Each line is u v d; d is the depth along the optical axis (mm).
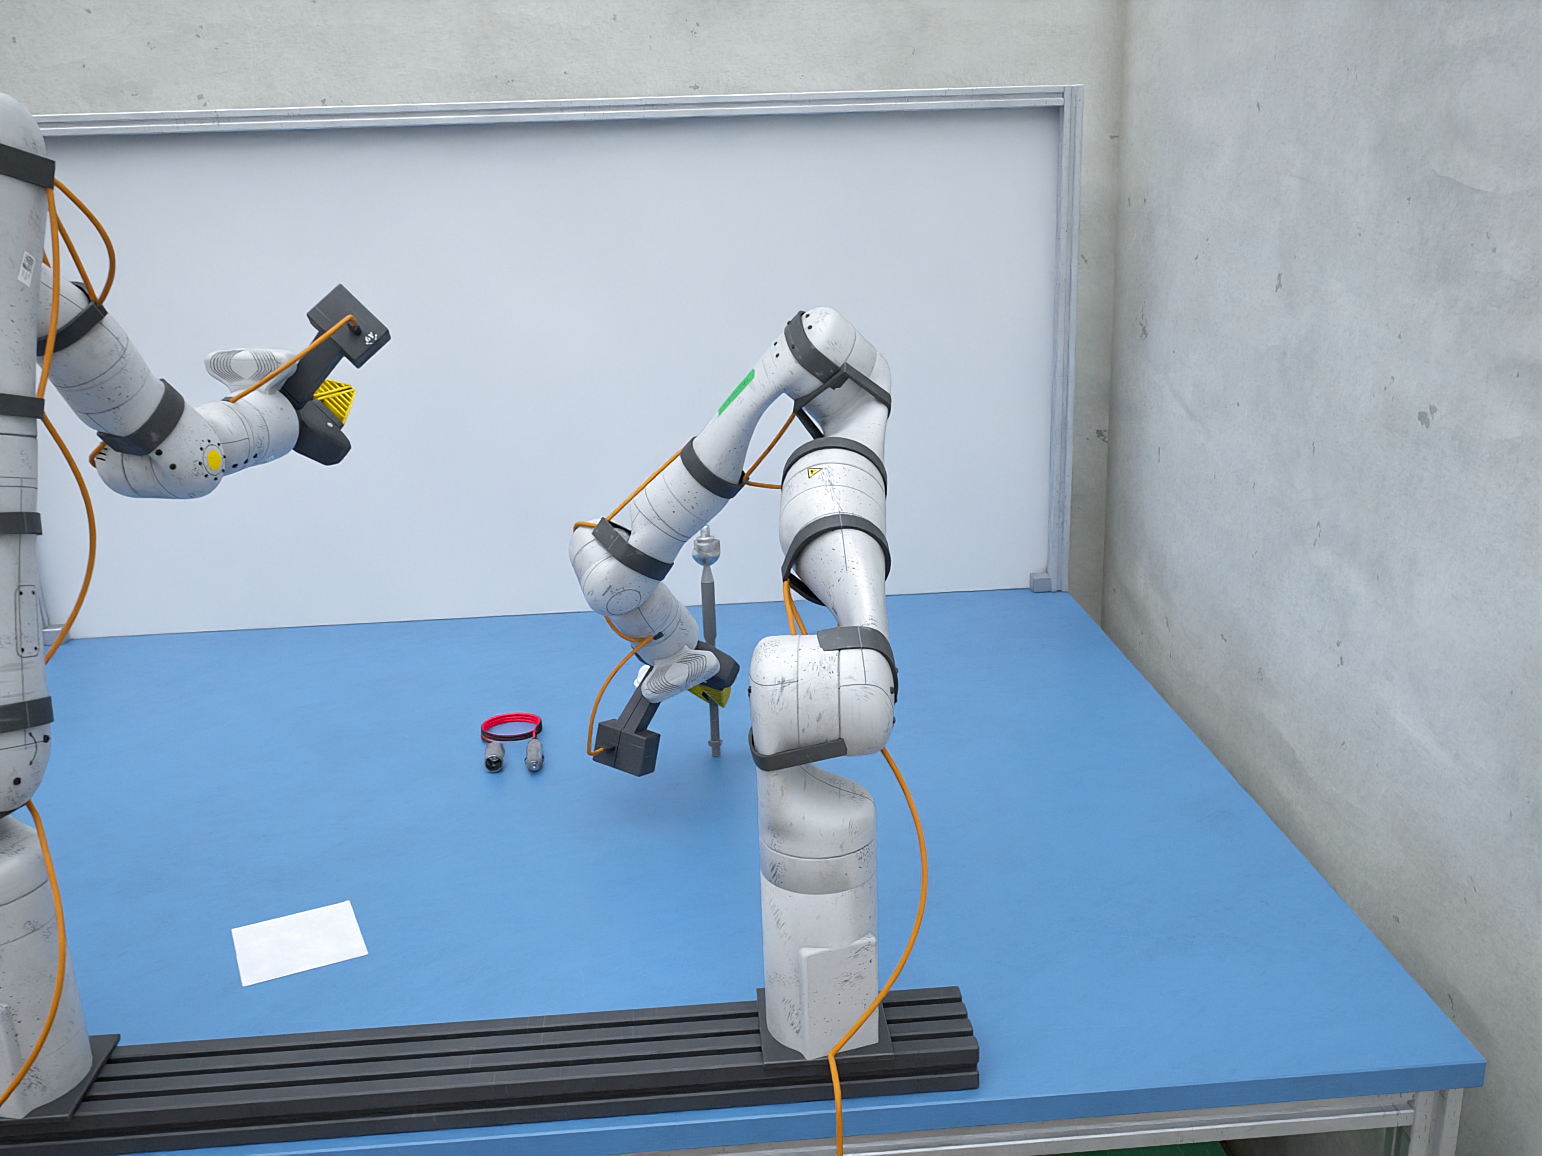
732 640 2164
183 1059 1125
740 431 1350
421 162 2095
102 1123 1068
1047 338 2247
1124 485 2394
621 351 2201
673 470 1392
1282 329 1732
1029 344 2248
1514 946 1300
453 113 2056
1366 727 1567
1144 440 2277
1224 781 1641
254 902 1441
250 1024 1237
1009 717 1843
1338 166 1564
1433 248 1376
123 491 1229
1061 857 1480
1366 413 1529
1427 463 1408
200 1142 1080
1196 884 1418
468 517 2260
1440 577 1395
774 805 1035
